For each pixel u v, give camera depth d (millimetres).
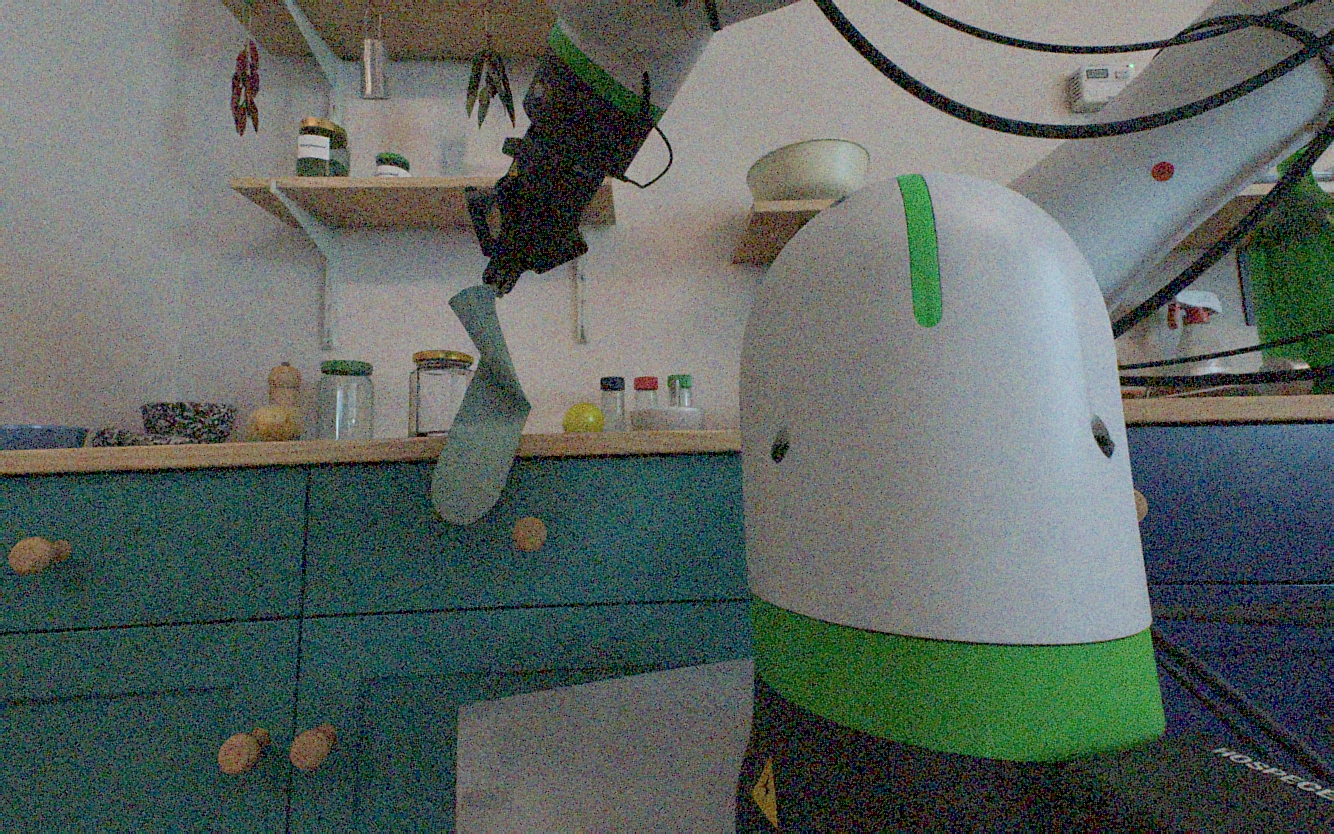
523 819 241
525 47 1098
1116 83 1110
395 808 562
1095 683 162
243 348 1068
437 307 1081
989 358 169
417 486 588
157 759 565
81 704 570
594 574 580
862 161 929
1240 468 566
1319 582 564
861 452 179
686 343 1079
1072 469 168
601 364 1072
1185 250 1110
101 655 568
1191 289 1101
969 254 173
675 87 431
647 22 290
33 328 824
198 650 569
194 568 577
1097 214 336
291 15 990
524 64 1137
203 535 581
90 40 923
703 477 593
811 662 188
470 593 577
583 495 589
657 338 1079
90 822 559
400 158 999
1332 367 266
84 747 566
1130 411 557
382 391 1062
